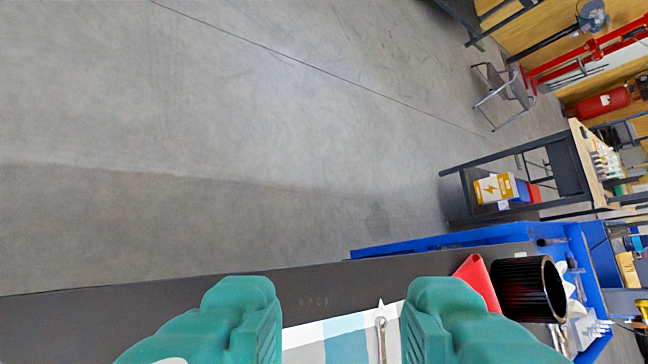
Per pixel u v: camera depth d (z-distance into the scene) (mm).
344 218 1673
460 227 2467
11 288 824
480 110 3283
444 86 2964
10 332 190
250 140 1418
